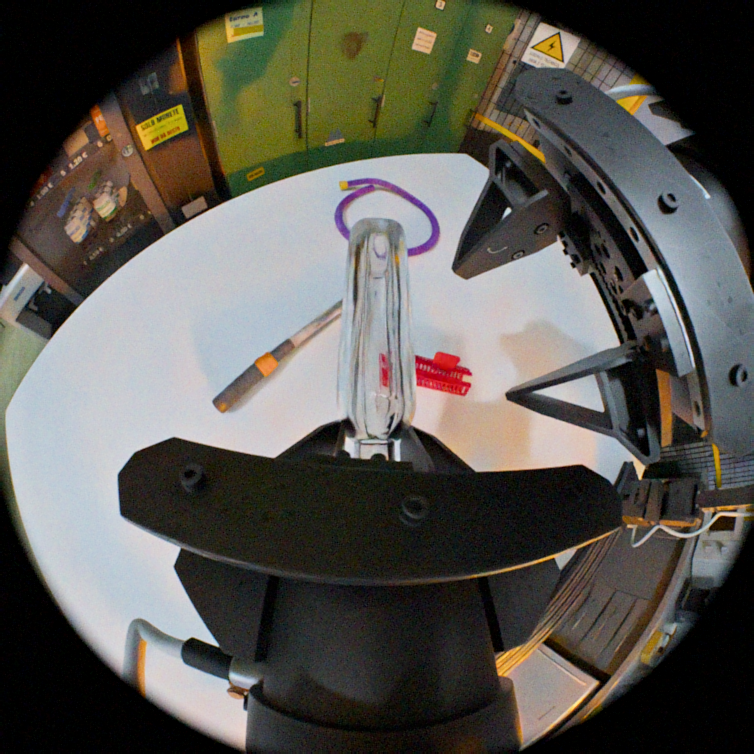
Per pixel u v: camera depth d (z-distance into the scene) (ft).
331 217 1.427
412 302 1.320
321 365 1.131
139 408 0.884
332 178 1.581
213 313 1.103
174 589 0.651
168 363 0.983
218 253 1.211
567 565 1.001
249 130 1.340
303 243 1.323
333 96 1.418
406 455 0.332
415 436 0.318
